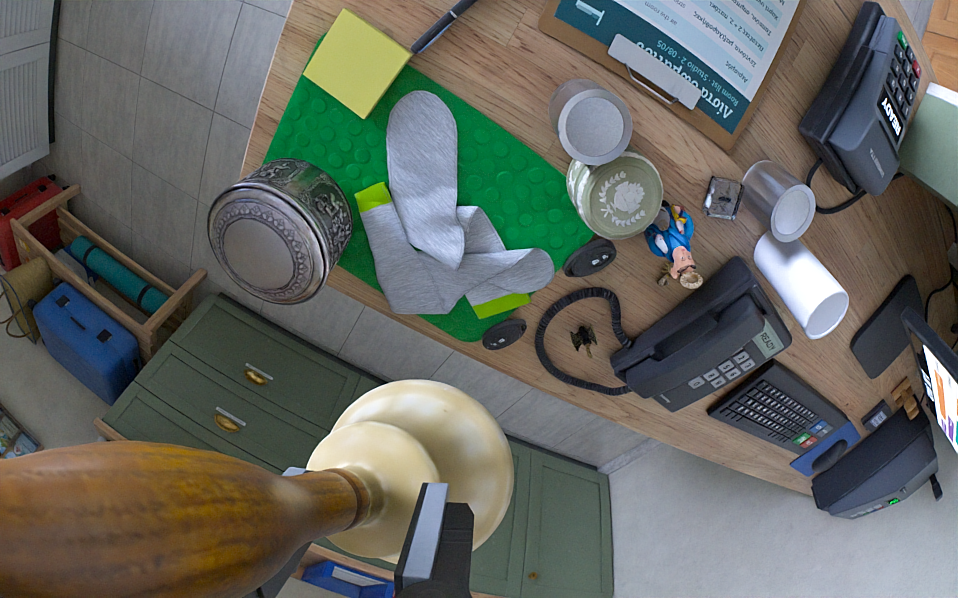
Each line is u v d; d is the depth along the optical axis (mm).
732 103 269
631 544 1274
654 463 1472
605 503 1541
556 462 1655
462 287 441
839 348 350
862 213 258
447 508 81
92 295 1270
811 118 232
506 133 347
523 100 331
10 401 1075
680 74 274
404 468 99
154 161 1413
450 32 315
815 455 473
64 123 1434
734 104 269
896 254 252
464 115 348
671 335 378
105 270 1470
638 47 272
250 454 1174
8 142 1156
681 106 289
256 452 1182
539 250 396
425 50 328
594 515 1475
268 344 1551
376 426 109
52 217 1563
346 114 373
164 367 1252
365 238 443
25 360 1244
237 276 382
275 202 334
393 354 1637
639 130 315
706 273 365
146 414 1090
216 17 1056
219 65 1144
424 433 117
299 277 363
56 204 1482
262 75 1136
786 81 239
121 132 1378
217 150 1317
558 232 385
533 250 397
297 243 344
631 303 410
